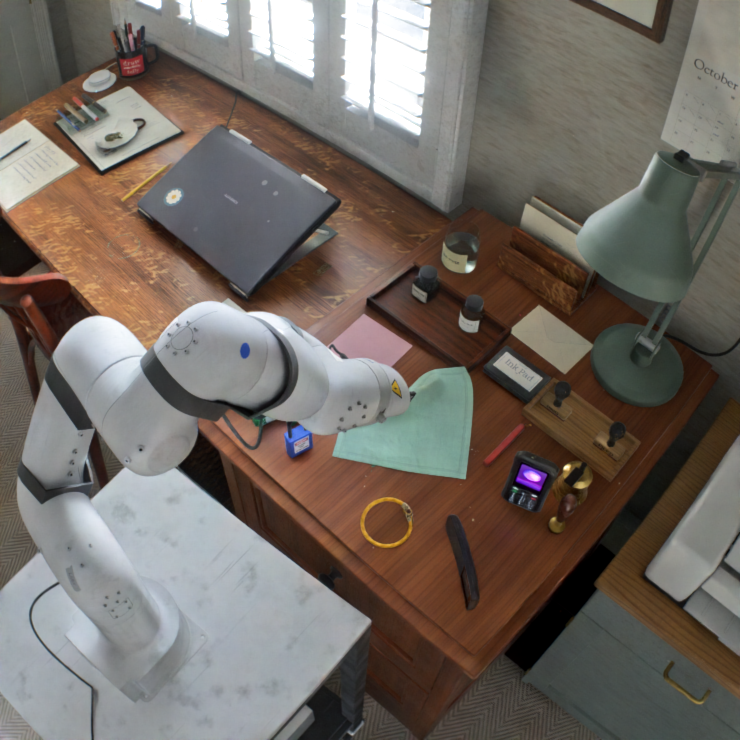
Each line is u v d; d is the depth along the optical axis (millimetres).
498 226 1475
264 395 683
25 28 2313
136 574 776
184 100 1856
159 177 1665
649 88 1102
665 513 1202
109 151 1704
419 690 1318
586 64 1163
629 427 1207
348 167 1693
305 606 975
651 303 1381
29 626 929
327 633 954
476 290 1372
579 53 1158
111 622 766
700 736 1224
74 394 664
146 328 1403
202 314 622
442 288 1361
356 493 1126
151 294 1453
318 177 1669
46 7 2303
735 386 1332
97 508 1045
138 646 845
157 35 1985
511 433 1182
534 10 1164
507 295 1367
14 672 885
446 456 1167
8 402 2141
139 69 1903
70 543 713
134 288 1462
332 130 1704
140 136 1738
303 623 961
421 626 1015
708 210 1083
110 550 728
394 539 1084
